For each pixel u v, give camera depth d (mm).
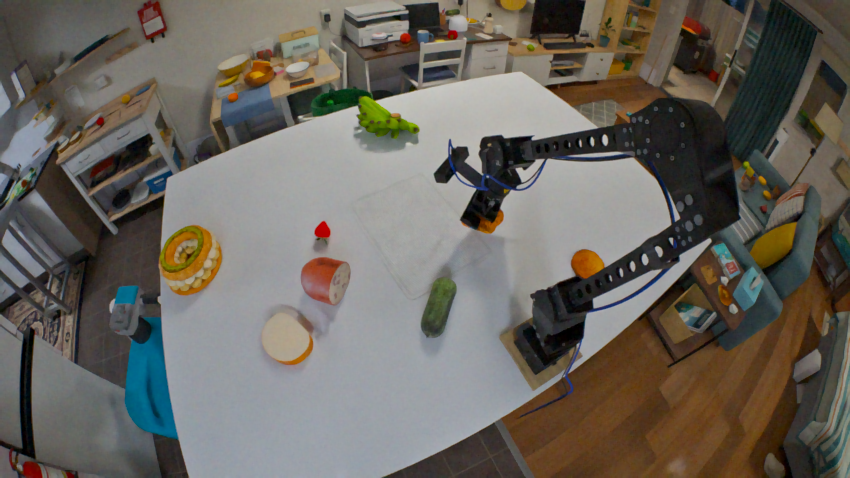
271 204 944
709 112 213
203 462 506
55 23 919
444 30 2256
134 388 854
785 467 729
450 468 1236
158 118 2011
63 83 1275
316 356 675
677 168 233
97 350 1452
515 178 681
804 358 1090
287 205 939
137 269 1853
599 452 1210
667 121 230
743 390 1221
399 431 581
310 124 1190
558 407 1378
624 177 1014
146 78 1731
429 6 2184
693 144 207
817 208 1079
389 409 609
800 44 1138
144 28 1438
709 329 1523
